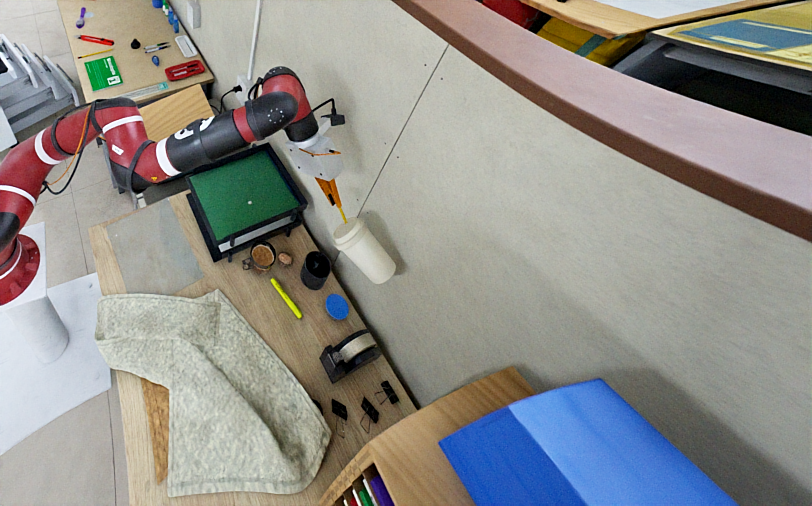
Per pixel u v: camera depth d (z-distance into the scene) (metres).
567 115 0.633
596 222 0.661
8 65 2.301
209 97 2.220
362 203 1.151
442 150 0.847
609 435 0.599
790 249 0.564
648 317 0.671
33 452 1.683
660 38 2.245
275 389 1.163
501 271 0.814
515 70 0.676
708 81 2.671
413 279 1.041
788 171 0.573
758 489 0.691
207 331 1.237
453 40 0.755
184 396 1.136
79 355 1.834
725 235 0.585
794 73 2.095
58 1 2.470
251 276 1.362
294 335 1.250
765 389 0.633
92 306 1.961
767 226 0.565
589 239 0.676
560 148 0.658
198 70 2.049
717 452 0.699
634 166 0.606
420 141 0.894
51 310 1.641
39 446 1.689
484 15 0.781
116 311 1.283
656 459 0.598
